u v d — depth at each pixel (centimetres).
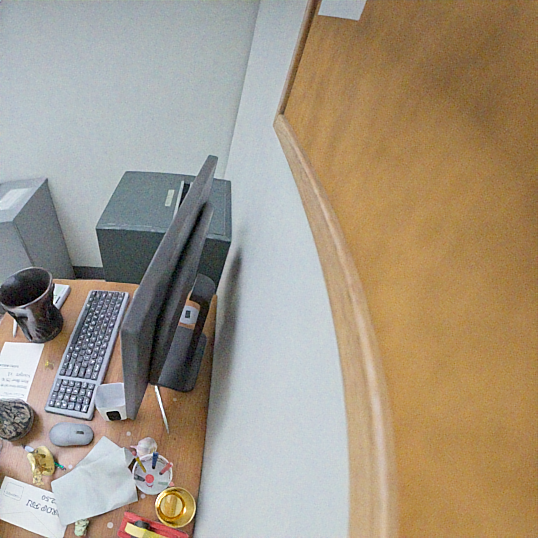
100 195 111.4
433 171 5.7
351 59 8.0
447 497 6.0
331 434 15.0
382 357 9.7
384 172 8.3
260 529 23.2
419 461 7.3
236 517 30.6
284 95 18.8
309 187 15.1
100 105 70.0
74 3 35.1
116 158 92.2
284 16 18.5
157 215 62.8
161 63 53.9
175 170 94.9
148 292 25.2
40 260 122.5
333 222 12.8
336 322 12.4
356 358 10.6
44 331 66.2
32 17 37.9
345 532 12.1
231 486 35.1
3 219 91.1
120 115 73.7
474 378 5.4
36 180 101.6
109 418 58.9
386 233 8.9
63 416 63.5
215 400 57.2
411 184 6.9
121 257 70.8
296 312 21.8
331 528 13.4
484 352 5.0
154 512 56.7
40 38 45.0
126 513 53.7
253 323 35.4
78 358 65.8
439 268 6.4
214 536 38.7
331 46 9.4
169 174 71.2
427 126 5.3
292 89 17.7
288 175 23.8
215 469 46.5
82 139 84.1
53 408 62.6
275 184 28.4
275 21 22.5
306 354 19.4
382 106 7.2
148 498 57.6
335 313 12.5
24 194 97.2
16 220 92.9
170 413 63.4
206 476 53.6
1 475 59.3
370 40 6.0
